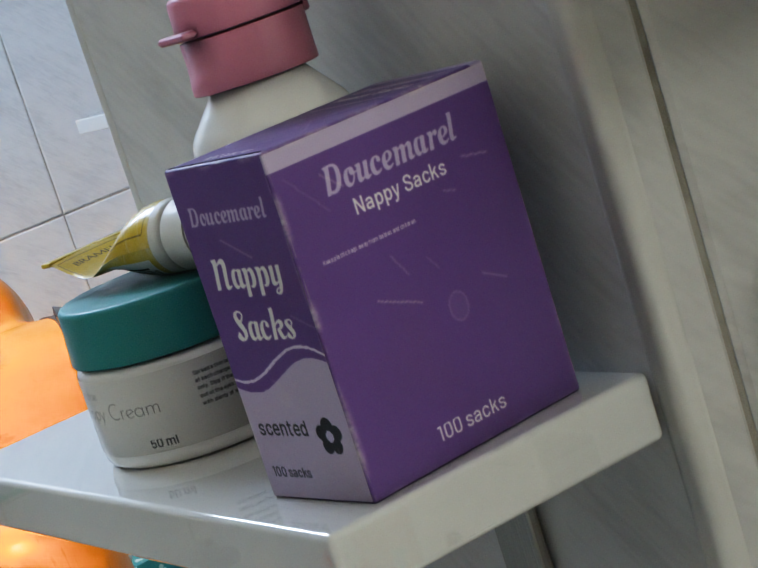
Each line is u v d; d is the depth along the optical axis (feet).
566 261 1.570
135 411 1.751
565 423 1.498
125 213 8.580
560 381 1.533
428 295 1.460
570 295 1.583
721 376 1.537
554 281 1.593
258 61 1.574
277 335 1.450
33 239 8.382
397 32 1.639
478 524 1.464
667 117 1.505
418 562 1.440
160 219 1.752
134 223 1.775
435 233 1.463
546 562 1.749
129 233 1.776
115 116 2.136
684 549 1.589
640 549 1.639
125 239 1.779
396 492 1.449
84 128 7.676
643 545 1.634
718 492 1.540
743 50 1.532
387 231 1.438
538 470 1.488
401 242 1.445
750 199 1.542
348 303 1.420
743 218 1.540
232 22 1.568
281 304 1.430
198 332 1.722
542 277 1.522
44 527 1.894
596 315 1.565
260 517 1.507
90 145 8.486
